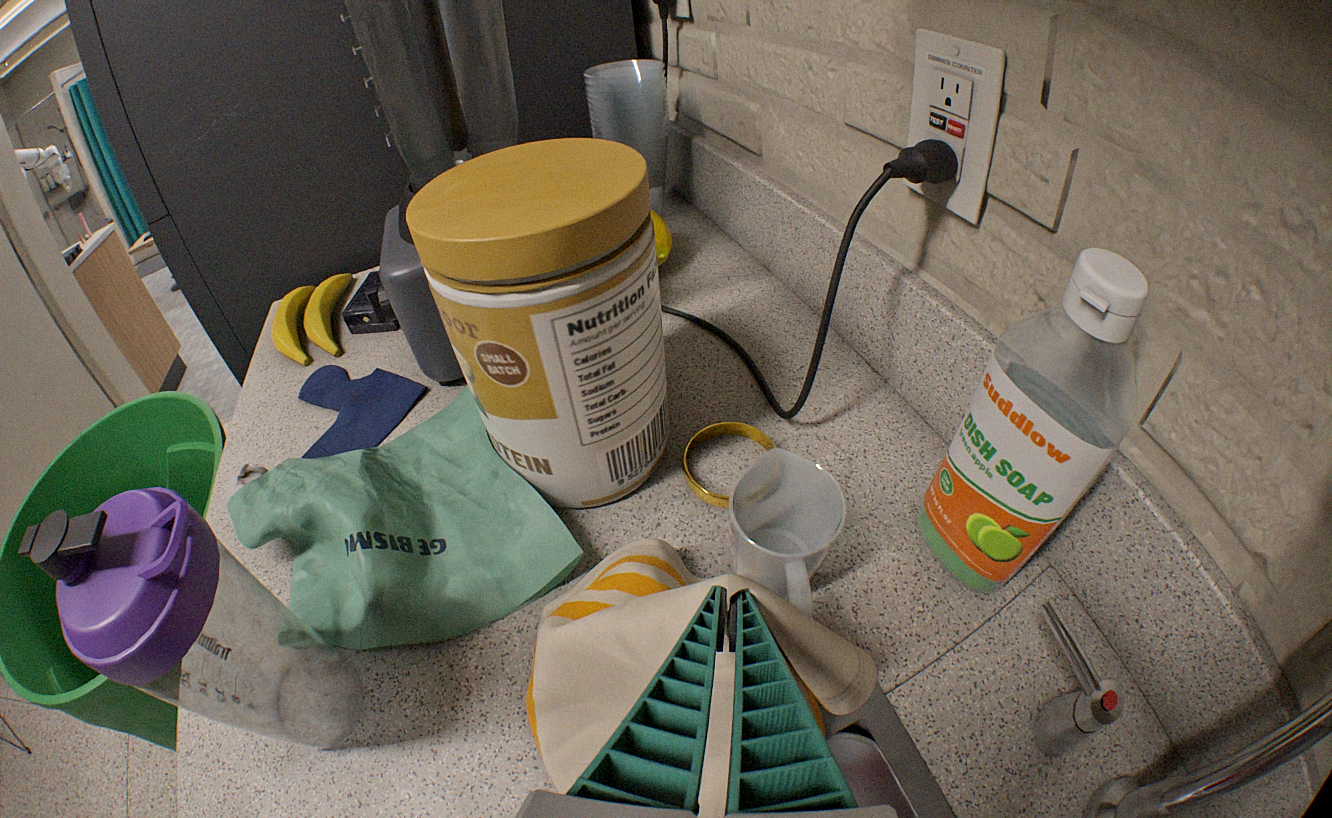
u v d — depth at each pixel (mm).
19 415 976
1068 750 142
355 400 462
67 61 3145
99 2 384
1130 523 173
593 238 236
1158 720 118
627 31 649
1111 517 188
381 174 663
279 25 508
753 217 547
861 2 308
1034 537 197
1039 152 214
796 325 475
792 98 439
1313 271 61
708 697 92
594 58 660
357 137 624
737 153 581
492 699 254
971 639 223
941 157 269
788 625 146
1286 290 79
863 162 378
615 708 218
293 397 499
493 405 304
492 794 207
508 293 245
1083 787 118
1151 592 151
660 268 586
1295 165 61
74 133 2977
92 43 409
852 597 268
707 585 166
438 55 288
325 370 520
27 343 1080
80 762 656
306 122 590
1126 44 136
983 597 241
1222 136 100
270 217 641
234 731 227
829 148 415
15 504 853
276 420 474
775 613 147
